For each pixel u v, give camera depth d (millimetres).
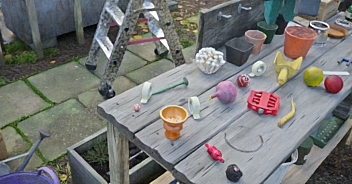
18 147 2008
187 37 3381
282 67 1256
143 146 969
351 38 1628
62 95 2465
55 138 2092
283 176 1550
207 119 1053
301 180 1614
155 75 2762
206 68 1243
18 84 2545
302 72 1325
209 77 1255
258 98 1119
